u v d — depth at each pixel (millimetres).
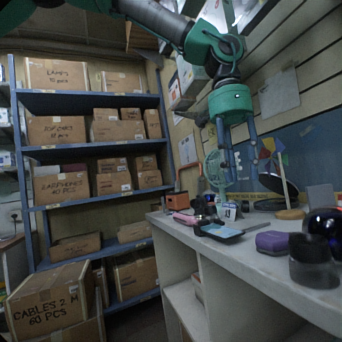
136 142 1520
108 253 1341
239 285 482
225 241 366
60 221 1592
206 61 439
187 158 1361
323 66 481
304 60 523
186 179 1434
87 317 931
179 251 957
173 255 942
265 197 724
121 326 1288
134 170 1901
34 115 1577
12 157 1351
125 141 1485
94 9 447
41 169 1325
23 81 1601
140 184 1589
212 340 437
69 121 1392
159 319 1300
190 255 979
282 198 620
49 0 439
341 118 463
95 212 1711
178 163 1542
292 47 548
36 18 1488
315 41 490
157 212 898
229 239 339
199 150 1192
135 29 1306
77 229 1637
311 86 517
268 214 518
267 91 647
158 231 926
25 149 1214
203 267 447
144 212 1891
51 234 1556
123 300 1391
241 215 520
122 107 1739
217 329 443
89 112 1727
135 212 1856
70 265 1155
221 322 449
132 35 1355
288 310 541
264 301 509
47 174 1337
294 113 570
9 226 1440
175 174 1624
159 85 1663
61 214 1601
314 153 535
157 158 1979
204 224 455
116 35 1802
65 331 878
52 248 1271
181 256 958
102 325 953
